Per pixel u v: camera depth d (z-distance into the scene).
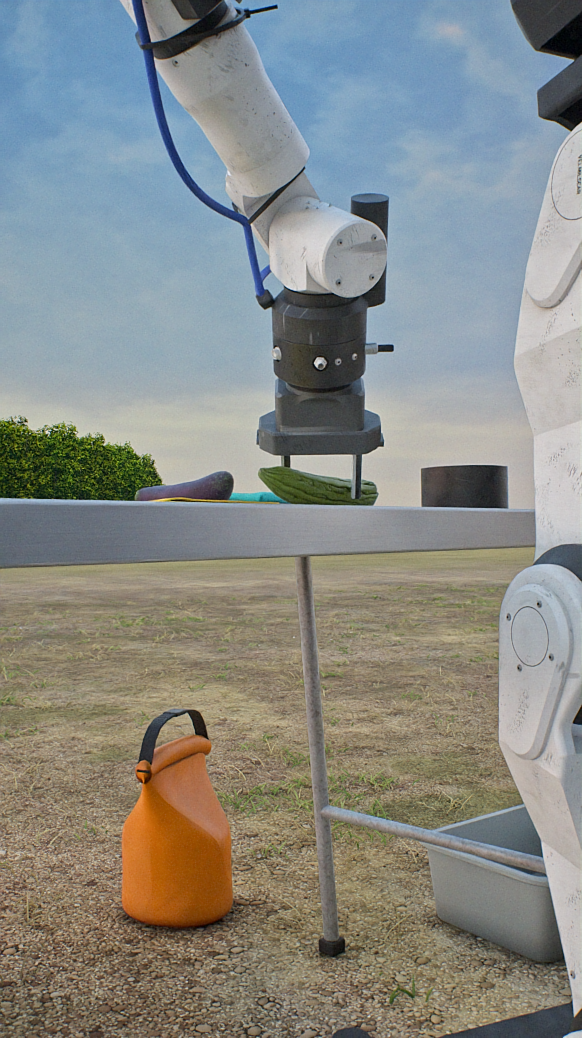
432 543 0.879
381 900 1.814
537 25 0.745
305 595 1.552
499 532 0.968
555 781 0.725
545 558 0.765
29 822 2.345
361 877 1.937
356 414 0.893
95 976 1.517
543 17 0.737
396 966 1.536
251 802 2.424
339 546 0.779
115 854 2.099
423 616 7.965
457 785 2.630
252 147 0.730
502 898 1.586
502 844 1.865
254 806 2.409
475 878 1.632
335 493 0.954
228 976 1.510
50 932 1.655
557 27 0.732
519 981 1.479
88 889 1.893
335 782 2.614
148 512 0.633
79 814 2.407
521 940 1.562
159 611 8.913
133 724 3.553
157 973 1.524
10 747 3.192
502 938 1.595
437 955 1.574
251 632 6.859
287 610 8.809
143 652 5.765
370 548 0.810
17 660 5.474
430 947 1.605
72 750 3.133
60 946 1.630
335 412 0.892
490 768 2.813
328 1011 1.395
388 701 3.960
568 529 0.766
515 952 1.581
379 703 3.917
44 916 1.761
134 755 3.049
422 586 12.430
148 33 0.664
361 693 4.169
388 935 1.655
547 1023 0.986
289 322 0.834
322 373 0.850
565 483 0.770
